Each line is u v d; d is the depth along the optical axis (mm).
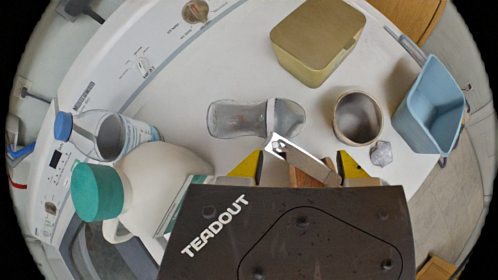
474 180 949
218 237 89
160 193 274
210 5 410
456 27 539
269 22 456
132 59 398
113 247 846
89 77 355
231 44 465
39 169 364
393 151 370
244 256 81
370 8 413
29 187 381
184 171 310
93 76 361
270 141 153
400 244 70
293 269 74
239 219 95
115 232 265
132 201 244
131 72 417
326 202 95
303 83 415
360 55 406
